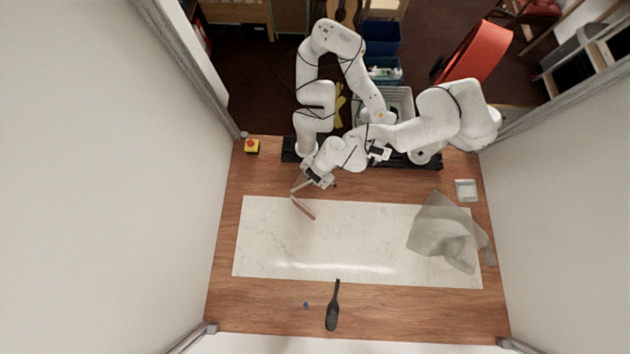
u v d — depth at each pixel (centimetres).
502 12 149.9
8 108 29.4
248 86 217.8
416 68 228.1
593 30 187.7
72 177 38.3
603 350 61.7
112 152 45.9
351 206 106.7
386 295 95.0
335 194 108.6
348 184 110.3
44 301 34.8
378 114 79.3
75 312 39.8
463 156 116.0
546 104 78.8
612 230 61.7
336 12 184.2
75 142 38.5
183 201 73.1
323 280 96.4
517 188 92.6
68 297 38.5
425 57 233.0
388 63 224.8
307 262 98.6
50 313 35.7
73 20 36.8
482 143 70.6
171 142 65.2
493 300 94.9
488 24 147.9
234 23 221.0
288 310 92.7
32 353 33.3
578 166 71.0
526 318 85.2
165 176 63.3
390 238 102.3
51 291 35.8
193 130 76.8
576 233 70.5
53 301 36.1
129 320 52.6
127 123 49.2
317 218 104.7
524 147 90.4
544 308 78.8
